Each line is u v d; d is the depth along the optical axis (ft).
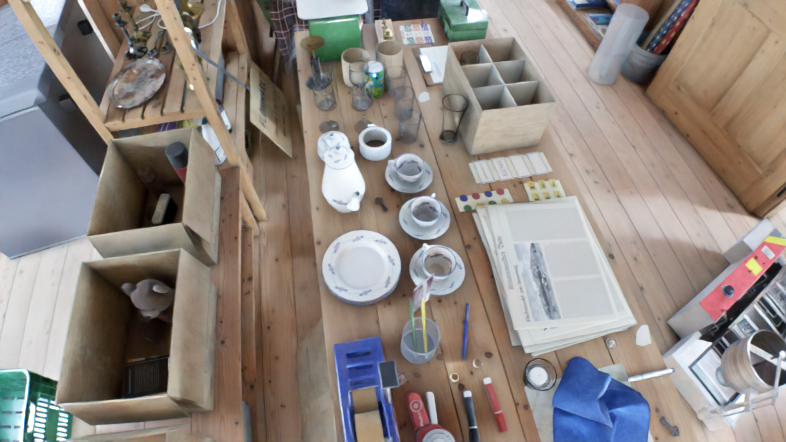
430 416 2.763
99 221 3.922
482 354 3.069
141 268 3.791
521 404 2.869
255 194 6.085
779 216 6.723
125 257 3.578
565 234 3.538
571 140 7.648
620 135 7.744
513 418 2.817
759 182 6.402
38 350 5.391
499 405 2.822
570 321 3.110
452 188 3.923
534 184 3.946
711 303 4.984
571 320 3.115
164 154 4.717
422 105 4.554
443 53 5.049
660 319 5.722
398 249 3.558
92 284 3.627
